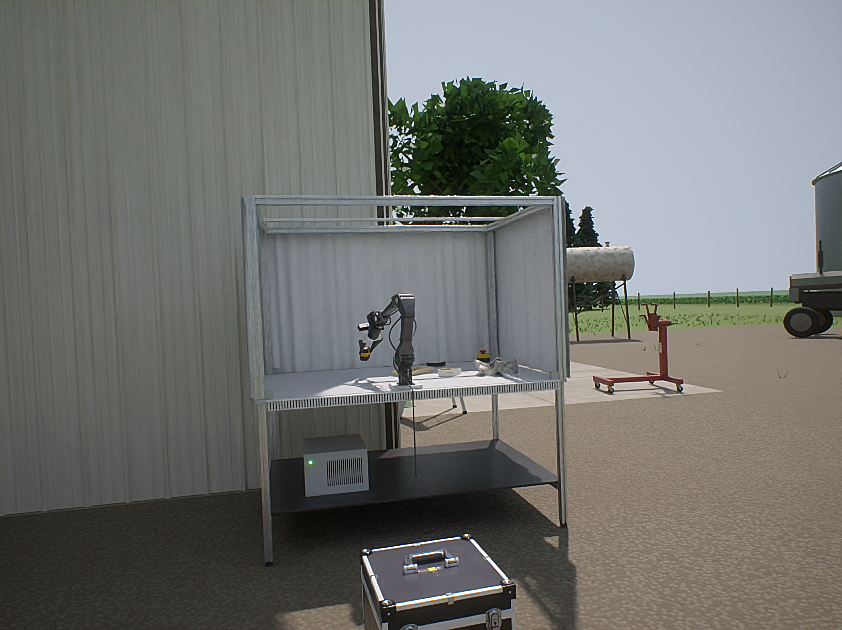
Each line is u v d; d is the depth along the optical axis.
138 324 3.579
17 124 3.412
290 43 3.753
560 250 2.884
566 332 2.927
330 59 3.807
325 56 3.804
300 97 3.755
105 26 3.495
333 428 3.860
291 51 3.755
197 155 3.639
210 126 3.653
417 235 3.819
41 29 3.432
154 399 3.608
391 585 1.622
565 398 6.671
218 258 3.678
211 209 3.663
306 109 3.783
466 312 3.891
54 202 3.463
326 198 2.628
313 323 3.670
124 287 3.558
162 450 3.619
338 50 3.823
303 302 3.665
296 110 3.765
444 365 3.710
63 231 3.477
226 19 3.662
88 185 3.503
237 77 3.681
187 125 3.605
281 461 3.526
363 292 3.743
